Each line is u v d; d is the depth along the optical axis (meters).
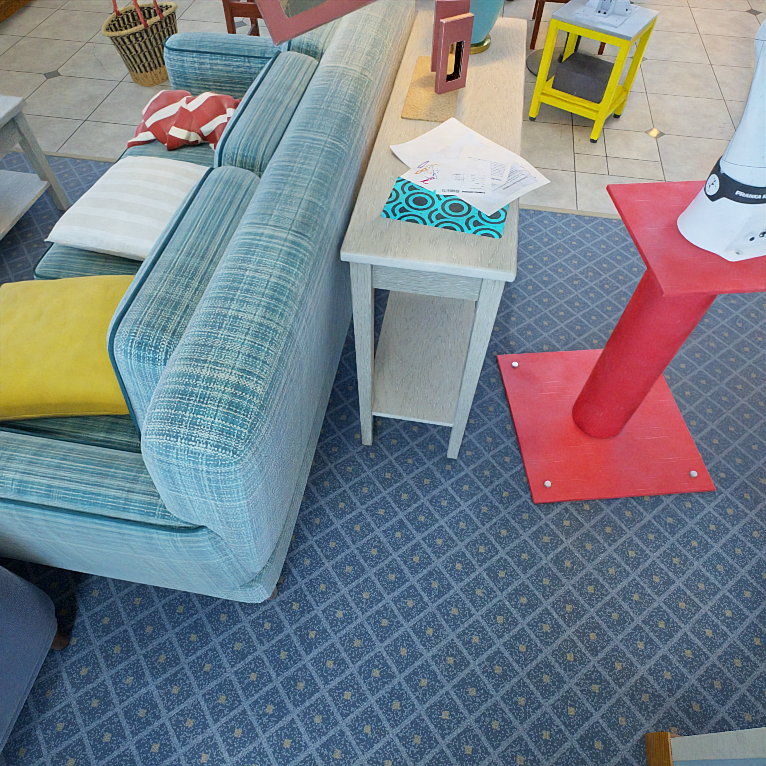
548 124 2.735
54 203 2.341
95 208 1.433
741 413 1.747
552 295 2.045
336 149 1.097
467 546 1.490
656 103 2.862
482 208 1.097
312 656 1.330
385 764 1.206
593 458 1.635
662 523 1.532
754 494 1.585
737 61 3.141
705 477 1.602
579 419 1.677
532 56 3.113
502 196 1.119
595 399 1.567
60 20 3.389
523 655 1.335
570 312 1.995
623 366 1.415
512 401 1.752
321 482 1.597
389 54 1.404
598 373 1.519
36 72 3.005
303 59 1.308
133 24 2.856
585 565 1.463
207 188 0.993
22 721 1.247
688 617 1.388
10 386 1.113
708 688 1.296
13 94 2.866
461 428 1.496
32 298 1.234
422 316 1.726
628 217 1.150
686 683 1.302
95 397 1.117
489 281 1.044
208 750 1.218
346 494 1.576
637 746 1.229
